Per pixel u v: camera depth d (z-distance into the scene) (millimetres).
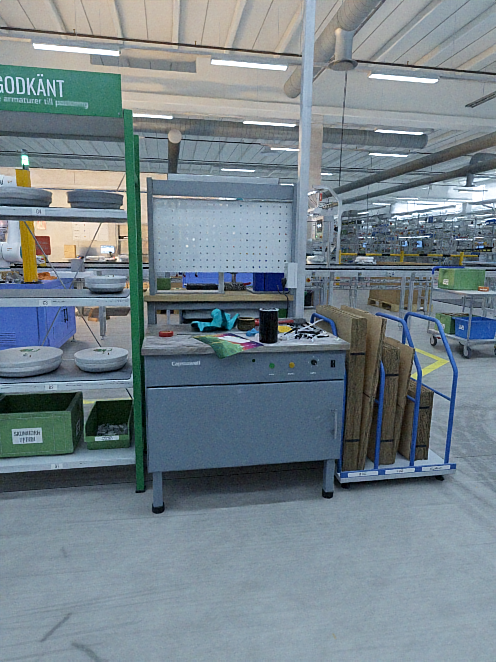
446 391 3725
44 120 1937
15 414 2029
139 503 2033
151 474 2294
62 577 1572
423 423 2289
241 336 2046
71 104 1765
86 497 2075
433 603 1480
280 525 1886
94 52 6466
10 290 2179
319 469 2371
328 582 1566
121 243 11441
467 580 1585
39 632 1347
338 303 9756
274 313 1874
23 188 1869
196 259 2486
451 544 1779
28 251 3999
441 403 3429
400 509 2015
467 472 2362
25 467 2012
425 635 1356
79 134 2171
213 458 1933
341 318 2165
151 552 1707
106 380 2021
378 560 1681
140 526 1866
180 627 1372
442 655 1290
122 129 2067
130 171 1854
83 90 1764
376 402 2191
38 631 1351
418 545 1770
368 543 1778
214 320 2198
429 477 2304
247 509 1998
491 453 2589
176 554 1698
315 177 11242
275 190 2466
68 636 1335
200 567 1631
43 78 1732
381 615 1428
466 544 1780
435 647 1315
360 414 2142
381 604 1472
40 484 2183
